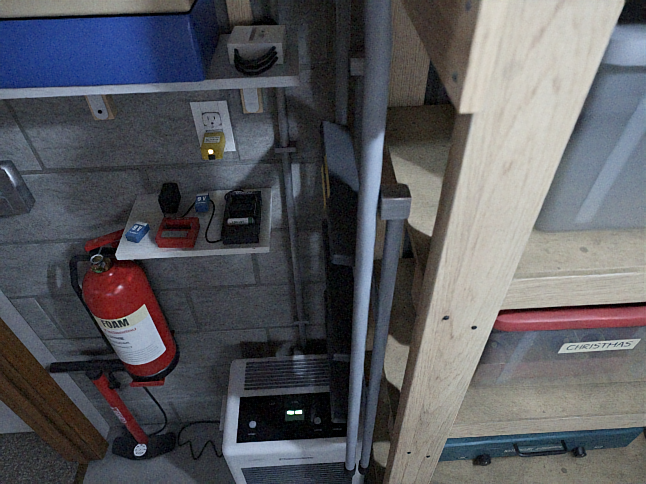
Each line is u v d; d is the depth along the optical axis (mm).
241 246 909
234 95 881
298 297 1285
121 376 1572
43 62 620
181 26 593
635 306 713
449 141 780
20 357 1284
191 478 1687
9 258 1155
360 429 1199
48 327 1360
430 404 723
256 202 964
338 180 687
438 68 389
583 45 334
